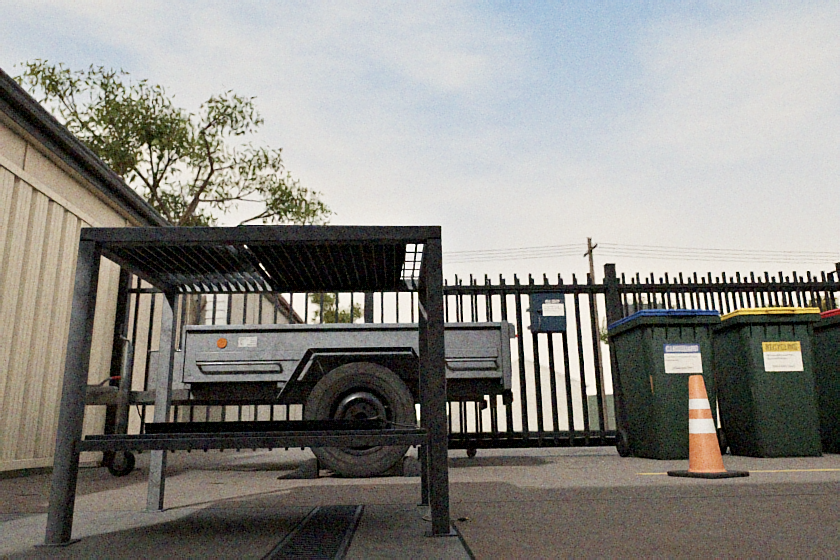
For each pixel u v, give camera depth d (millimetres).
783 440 4230
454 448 4993
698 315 4360
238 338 3475
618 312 5189
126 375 3732
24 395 3813
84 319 1494
